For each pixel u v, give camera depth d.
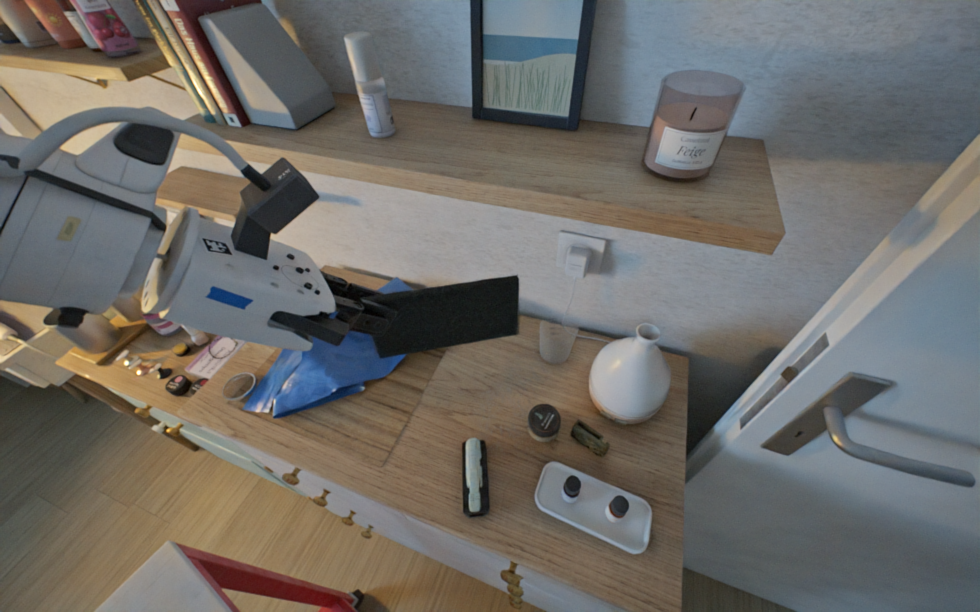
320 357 0.725
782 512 0.728
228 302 0.242
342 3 0.529
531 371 0.749
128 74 0.570
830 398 0.468
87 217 0.193
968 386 0.398
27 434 1.592
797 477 0.627
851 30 0.377
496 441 0.655
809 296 0.597
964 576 0.663
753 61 0.420
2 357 0.937
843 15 0.371
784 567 0.917
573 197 0.390
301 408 0.707
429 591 1.189
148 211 0.213
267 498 1.390
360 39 0.422
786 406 0.516
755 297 0.632
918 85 0.388
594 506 0.577
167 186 0.865
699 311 0.695
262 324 0.261
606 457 0.631
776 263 0.577
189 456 1.506
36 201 0.180
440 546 0.861
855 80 0.402
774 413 0.534
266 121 0.532
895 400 0.444
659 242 0.622
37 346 0.982
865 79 0.398
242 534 1.313
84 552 1.290
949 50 0.363
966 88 0.377
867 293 0.385
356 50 0.428
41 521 1.361
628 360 0.597
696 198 0.382
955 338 0.366
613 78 0.478
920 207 0.326
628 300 0.736
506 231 0.721
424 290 0.373
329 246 0.963
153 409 1.003
